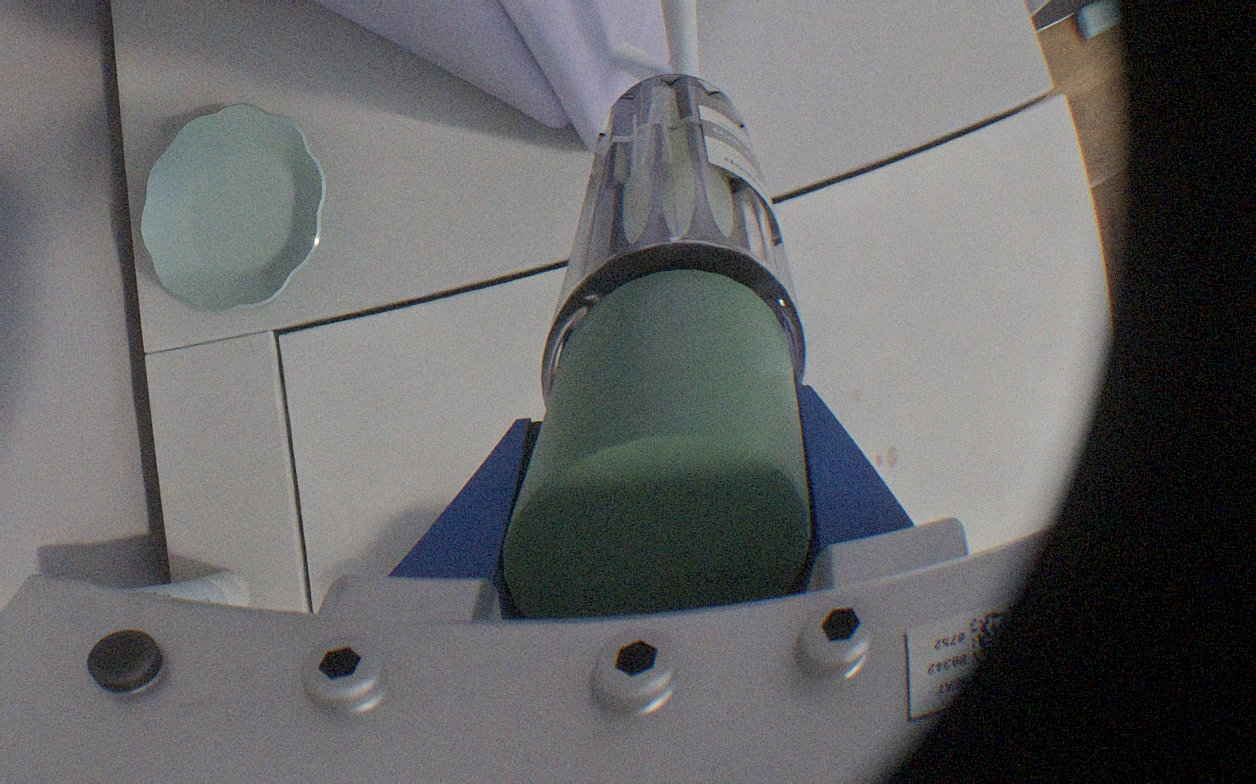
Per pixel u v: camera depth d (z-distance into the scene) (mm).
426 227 374
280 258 404
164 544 437
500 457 96
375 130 398
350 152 402
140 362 469
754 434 61
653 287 89
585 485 68
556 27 202
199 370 419
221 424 406
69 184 461
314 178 393
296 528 373
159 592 334
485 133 368
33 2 477
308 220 394
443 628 55
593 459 67
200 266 426
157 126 467
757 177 119
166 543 406
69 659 63
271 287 392
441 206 372
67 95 482
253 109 415
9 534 349
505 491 90
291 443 391
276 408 392
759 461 59
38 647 65
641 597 68
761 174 127
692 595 65
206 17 466
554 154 348
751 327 78
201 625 63
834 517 62
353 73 410
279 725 51
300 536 374
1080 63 267
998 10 233
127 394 451
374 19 354
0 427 367
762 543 60
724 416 63
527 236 347
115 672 58
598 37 225
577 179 340
